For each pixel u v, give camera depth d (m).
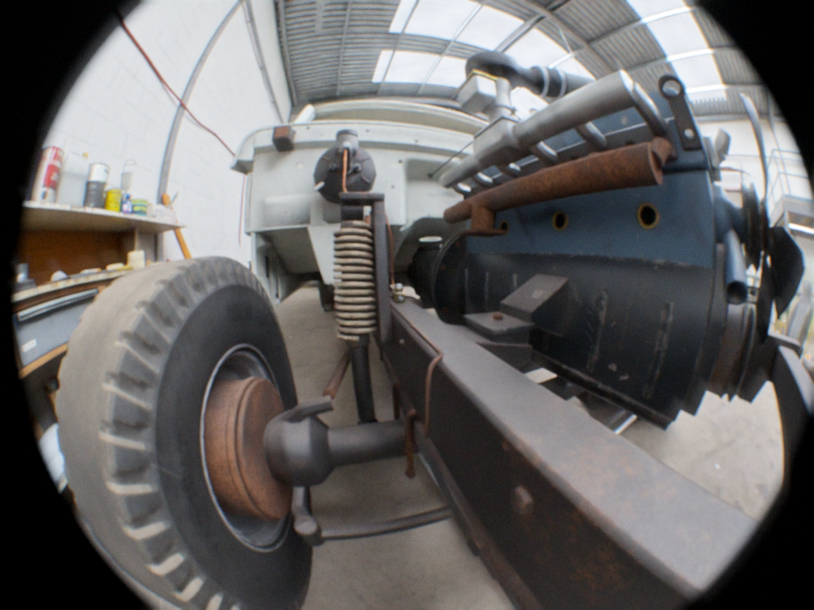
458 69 4.611
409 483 0.671
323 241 0.828
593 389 0.348
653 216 0.229
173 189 1.179
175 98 0.713
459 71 4.721
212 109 1.372
